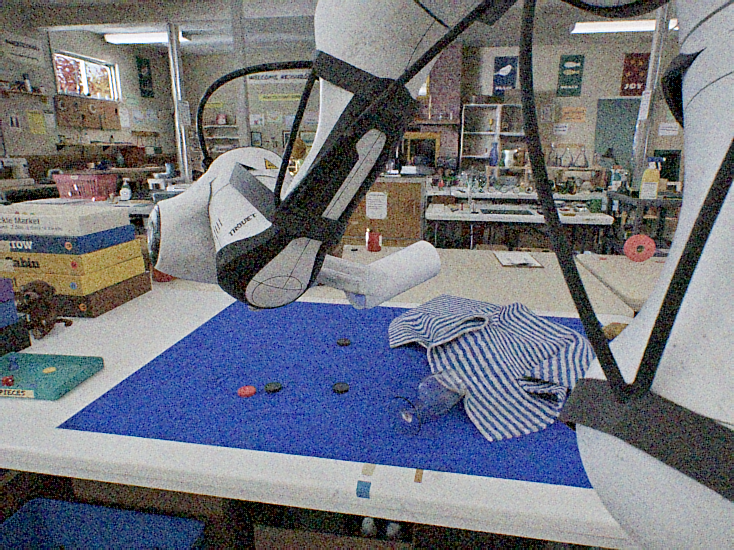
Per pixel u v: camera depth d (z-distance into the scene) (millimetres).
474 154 7809
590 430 201
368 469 625
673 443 160
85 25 5451
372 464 635
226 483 620
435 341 922
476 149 7783
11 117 5403
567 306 1284
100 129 6786
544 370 856
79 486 1287
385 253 1928
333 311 1230
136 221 7298
